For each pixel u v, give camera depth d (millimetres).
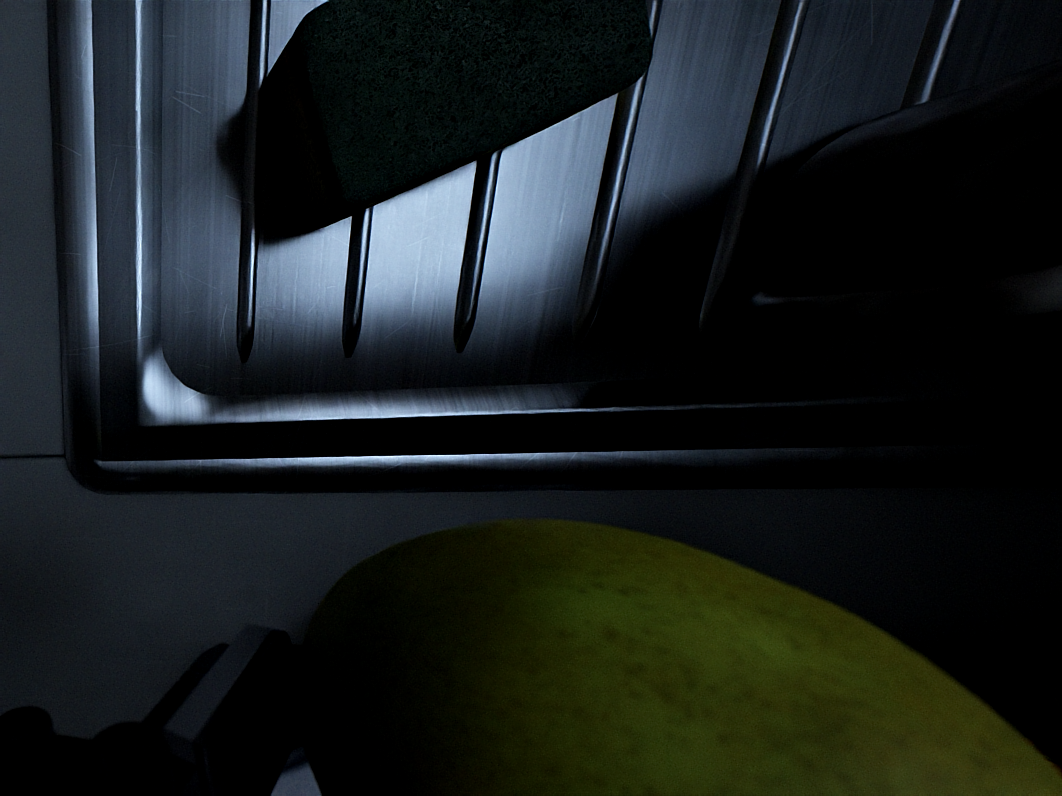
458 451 192
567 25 136
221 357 202
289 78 156
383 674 60
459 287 184
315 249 187
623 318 179
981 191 122
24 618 240
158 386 204
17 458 222
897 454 171
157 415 205
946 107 134
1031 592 179
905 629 187
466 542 66
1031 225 116
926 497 176
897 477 173
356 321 189
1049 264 116
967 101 130
